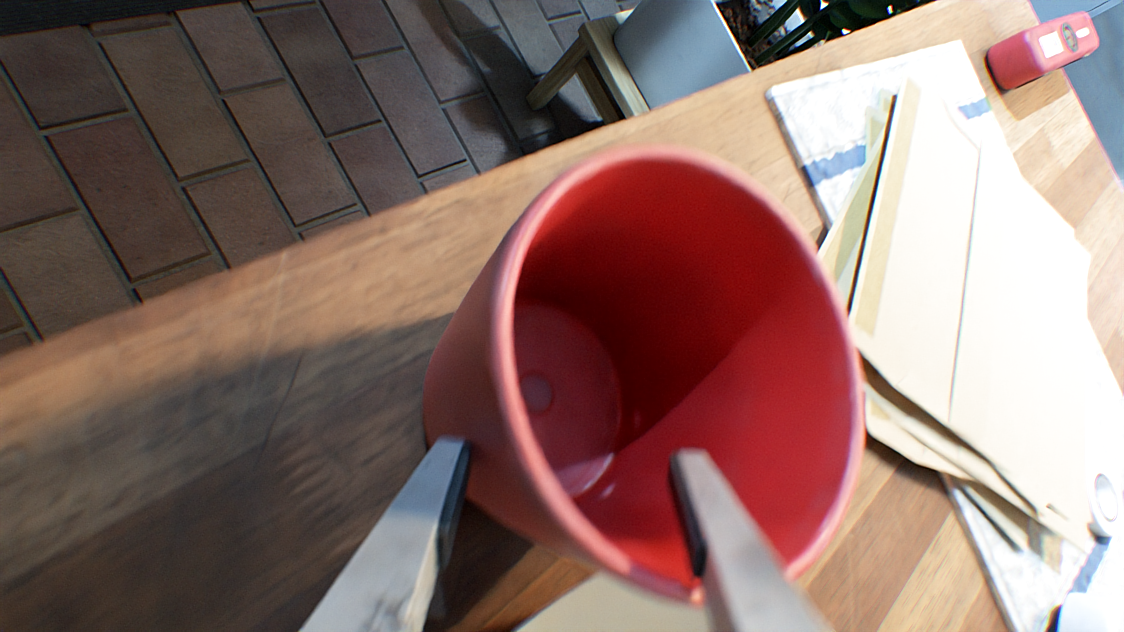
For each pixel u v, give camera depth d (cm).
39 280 83.2
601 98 118.1
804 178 34.1
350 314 19.9
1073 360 40.4
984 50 50.9
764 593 10.2
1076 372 40.1
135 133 93.2
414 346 20.7
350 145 110.0
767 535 15.3
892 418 31.4
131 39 96.0
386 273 20.8
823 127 35.5
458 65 125.7
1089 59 212.1
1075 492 36.4
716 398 20.2
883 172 35.0
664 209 17.4
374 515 18.8
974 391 33.6
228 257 95.7
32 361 15.6
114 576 15.4
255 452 17.6
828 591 27.6
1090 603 33.2
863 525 29.8
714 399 20.2
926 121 38.7
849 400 16.7
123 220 89.7
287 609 17.1
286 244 100.5
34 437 15.3
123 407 16.3
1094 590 38.4
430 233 22.0
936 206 36.9
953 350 34.0
